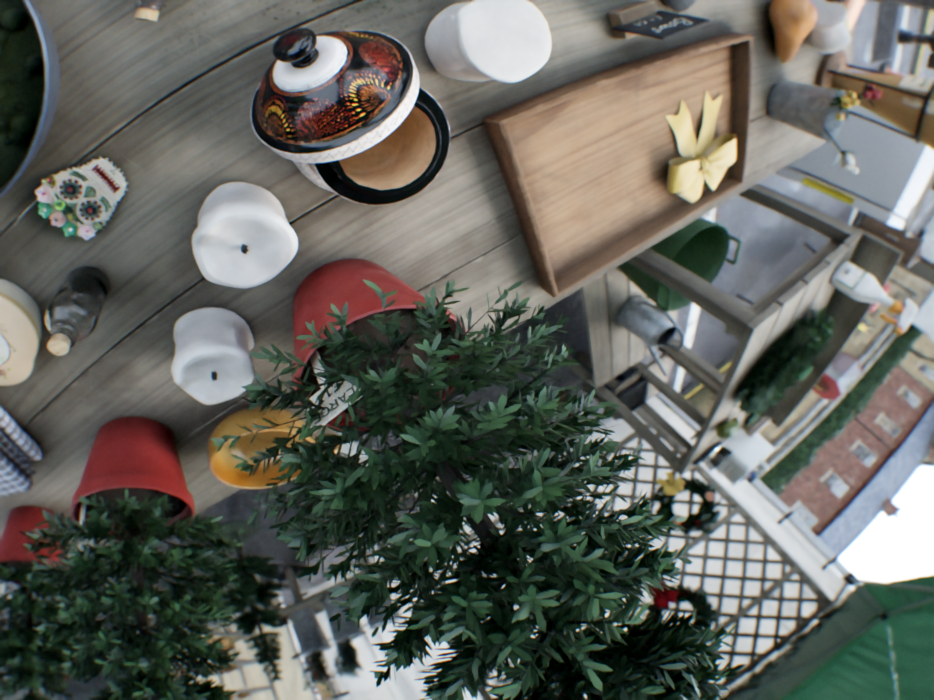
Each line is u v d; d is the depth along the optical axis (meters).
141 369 0.344
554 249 0.481
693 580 1.835
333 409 0.247
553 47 0.301
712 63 0.366
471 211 0.400
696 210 0.516
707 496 1.894
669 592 1.655
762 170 0.570
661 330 1.355
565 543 0.145
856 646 1.221
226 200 0.252
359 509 0.210
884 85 0.364
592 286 1.293
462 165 0.358
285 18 0.207
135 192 0.244
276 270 0.281
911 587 0.999
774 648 1.346
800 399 1.245
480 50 0.222
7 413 0.282
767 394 0.890
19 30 0.098
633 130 0.400
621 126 0.389
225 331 0.321
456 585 0.159
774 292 0.749
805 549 1.671
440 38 0.238
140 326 0.318
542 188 0.409
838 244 0.755
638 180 0.459
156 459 0.342
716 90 0.400
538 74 0.317
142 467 0.320
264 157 0.276
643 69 0.320
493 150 0.359
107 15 0.148
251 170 0.278
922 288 3.169
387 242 0.383
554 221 0.449
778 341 0.841
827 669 1.227
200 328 0.315
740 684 1.268
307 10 0.209
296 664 2.128
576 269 0.518
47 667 0.231
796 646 1.375
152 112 0.212
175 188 0.258
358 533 0.216
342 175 0.252
